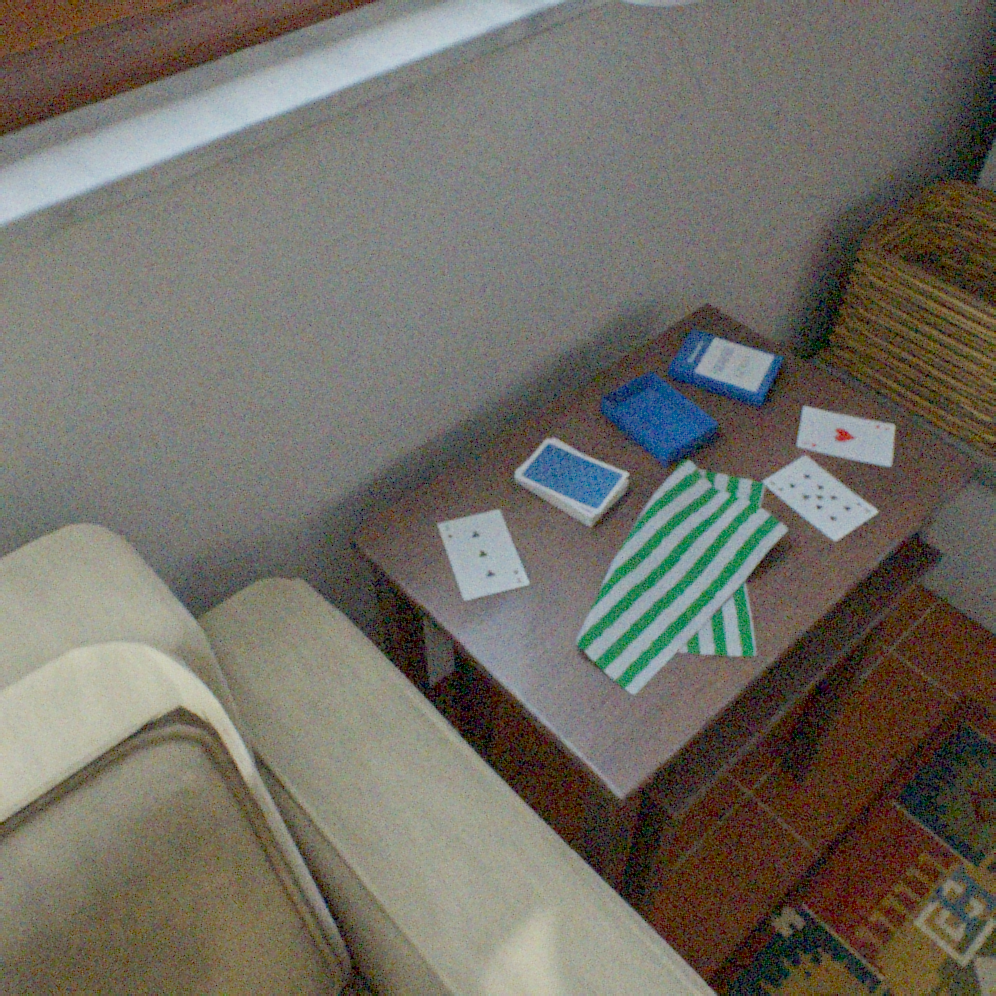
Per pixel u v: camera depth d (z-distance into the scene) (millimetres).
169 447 760
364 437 917
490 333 959
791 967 1153
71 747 465
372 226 773
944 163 1506
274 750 698
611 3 814
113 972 487
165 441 754
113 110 636
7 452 663
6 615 571
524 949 601
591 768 734
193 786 500
